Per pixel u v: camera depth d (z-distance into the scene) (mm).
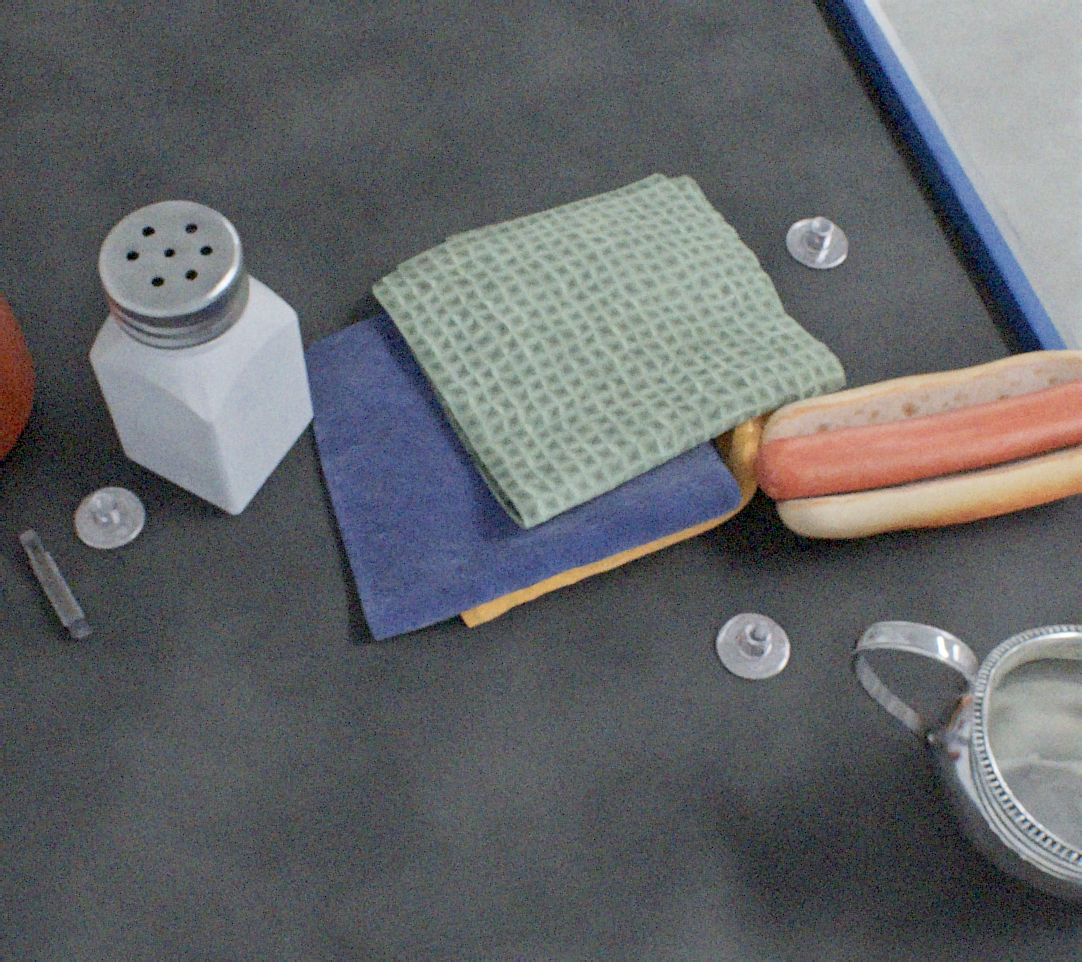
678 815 453
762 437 488
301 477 505
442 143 578
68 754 456
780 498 478
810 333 541
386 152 575
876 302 549
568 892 441
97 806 448
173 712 463
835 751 465
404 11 612
